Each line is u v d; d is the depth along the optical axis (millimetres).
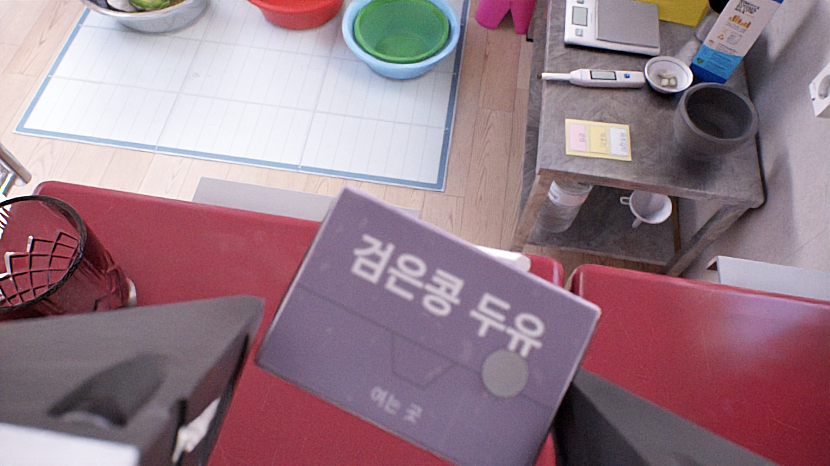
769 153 1174
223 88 1810
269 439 408
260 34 1923
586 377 114
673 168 1169
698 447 89
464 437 102
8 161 638
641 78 1252
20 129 1709
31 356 68
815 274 508
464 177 1691
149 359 76
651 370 441
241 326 97
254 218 490
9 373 63
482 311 105
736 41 1173
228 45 1895
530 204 1287
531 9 1907
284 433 410
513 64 1906
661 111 1237
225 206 518
